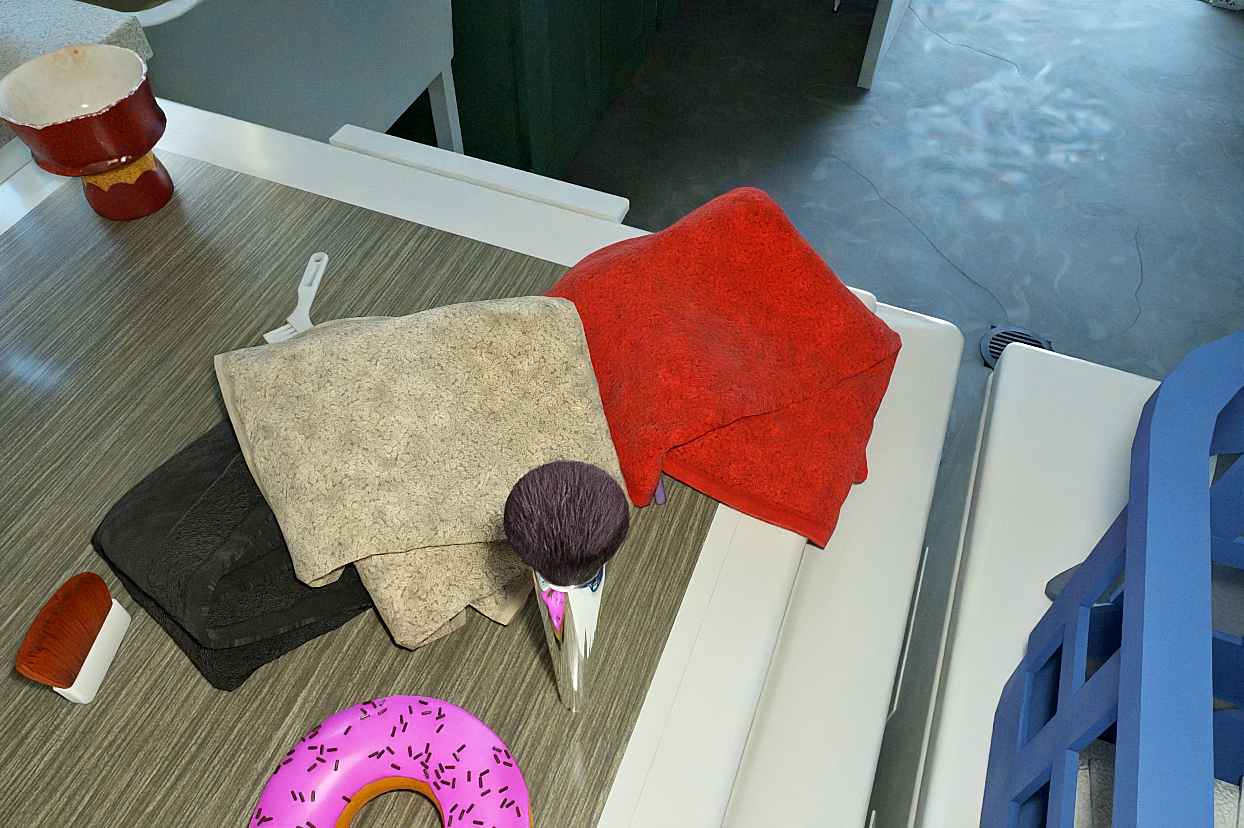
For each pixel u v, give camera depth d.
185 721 0.378
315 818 0.326
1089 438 0.509
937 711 0.427
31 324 0.511
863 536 0.467
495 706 0.385
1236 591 0.447
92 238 0.556
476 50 1.547
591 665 0.345
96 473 0.452
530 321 0.431
